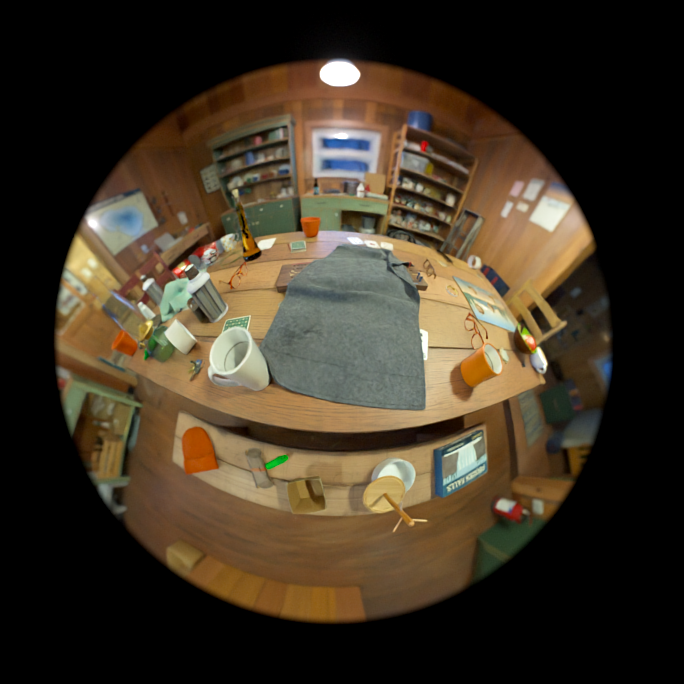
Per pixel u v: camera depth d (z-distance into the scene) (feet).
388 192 4.955
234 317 1.182
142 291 2.738
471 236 3.704
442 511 1.478
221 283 1.483
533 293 1.244
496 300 1.614
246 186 4.346
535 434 1.759
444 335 1.140
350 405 0.847
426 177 3.294
